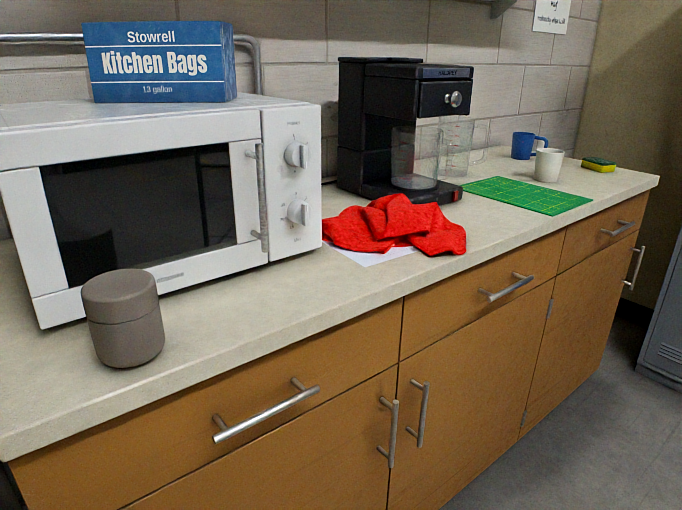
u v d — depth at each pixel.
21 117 0.589
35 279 0.556
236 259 0.734
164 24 0.698
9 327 0.609
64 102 0.764
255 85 1.113
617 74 2.095
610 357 2.029
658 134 2.024
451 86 1.010
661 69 1.949
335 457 0.835
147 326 0.521
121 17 0.905
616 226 1.393
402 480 1.034
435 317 0.893
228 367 0.587
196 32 0.704
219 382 0.608
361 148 1.136
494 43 1.669
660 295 1.776
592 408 1.730
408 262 0.821
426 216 0.905
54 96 0.877
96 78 0.729
